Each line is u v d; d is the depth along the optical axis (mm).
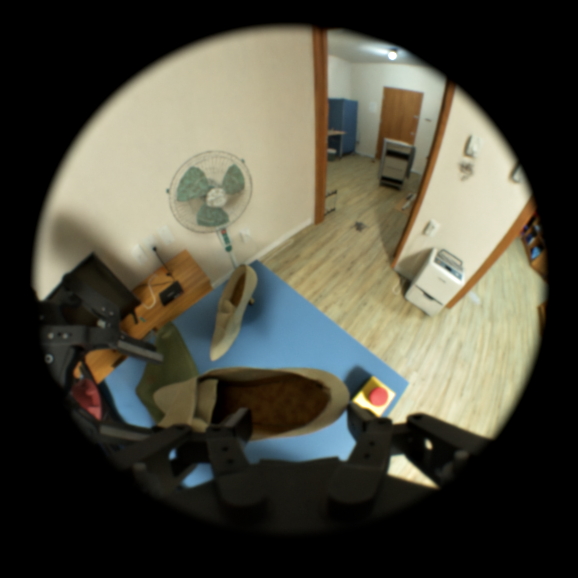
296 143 1332
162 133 647
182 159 828
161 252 1067
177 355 432
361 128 3824
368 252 1840
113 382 364
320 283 1635
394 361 1155
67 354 62
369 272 1677
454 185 816
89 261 534
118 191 652
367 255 1814
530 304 1170
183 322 499
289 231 1984
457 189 814
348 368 400
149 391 341
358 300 1502
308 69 868
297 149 1382
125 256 869
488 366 942
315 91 1006
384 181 2796
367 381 338
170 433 57
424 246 1155
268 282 572
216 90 666
